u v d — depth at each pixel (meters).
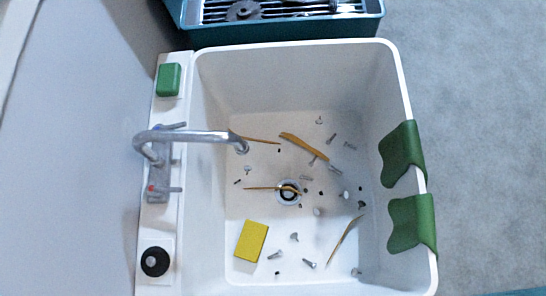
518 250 1.322
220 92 0.922
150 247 0.600
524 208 1.385
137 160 0.659
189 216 0.663
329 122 1.020
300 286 0.820
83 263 0.449
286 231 0.913
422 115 1.589
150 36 0.742
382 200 0.845
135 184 0.643
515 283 1.274
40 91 0.381
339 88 0.924
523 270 1.290
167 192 0.599
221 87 0.904
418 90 1.639
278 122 1.032
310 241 0.899
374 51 0.772
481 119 1.558
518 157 1.473
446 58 1.698
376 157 0.891
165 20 0.840
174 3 0.731
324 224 0.912
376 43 0.745
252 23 0.759
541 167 1.445
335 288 0.748
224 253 0.898
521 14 1.780
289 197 0.943
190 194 0.680
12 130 0.333
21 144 0.346
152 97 0.731
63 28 0.426
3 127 0.320
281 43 0.756
